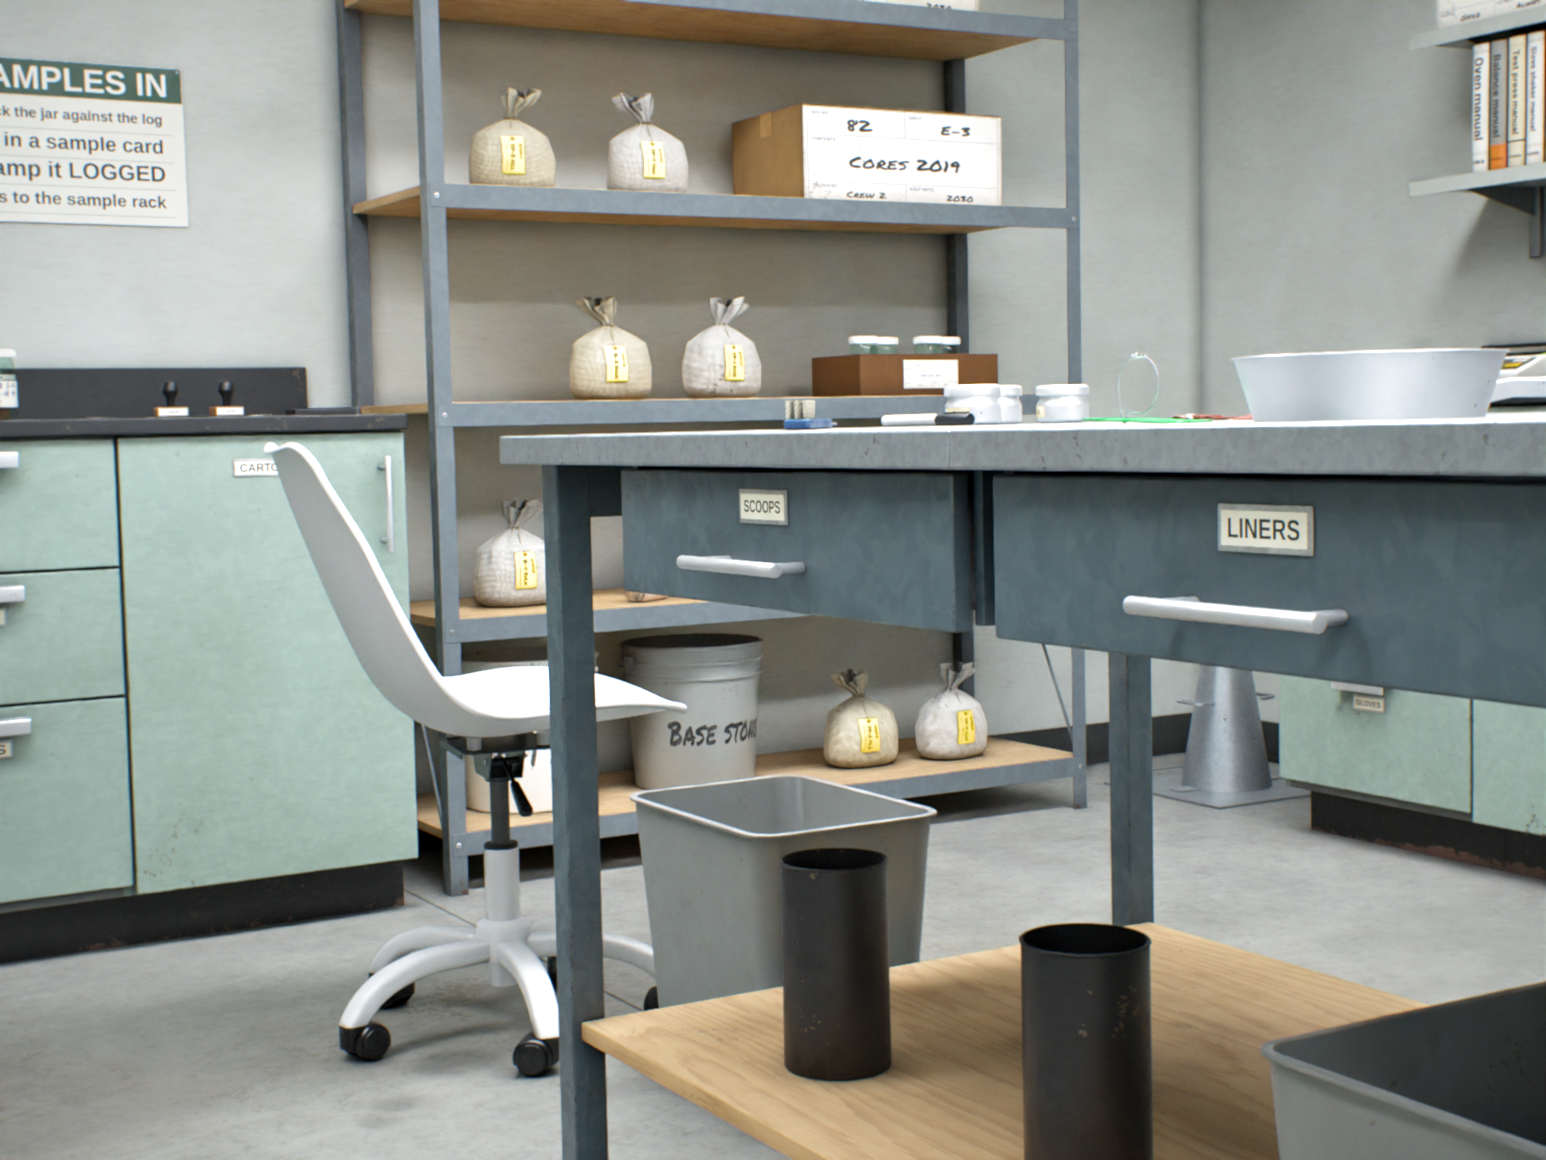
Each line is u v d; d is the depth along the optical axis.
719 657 4.273
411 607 4.186
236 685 3.608
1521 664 1.138
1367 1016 2.264
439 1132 2.618
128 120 4.018
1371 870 3.989
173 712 3.557
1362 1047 1.543
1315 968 3.297
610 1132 2.602
